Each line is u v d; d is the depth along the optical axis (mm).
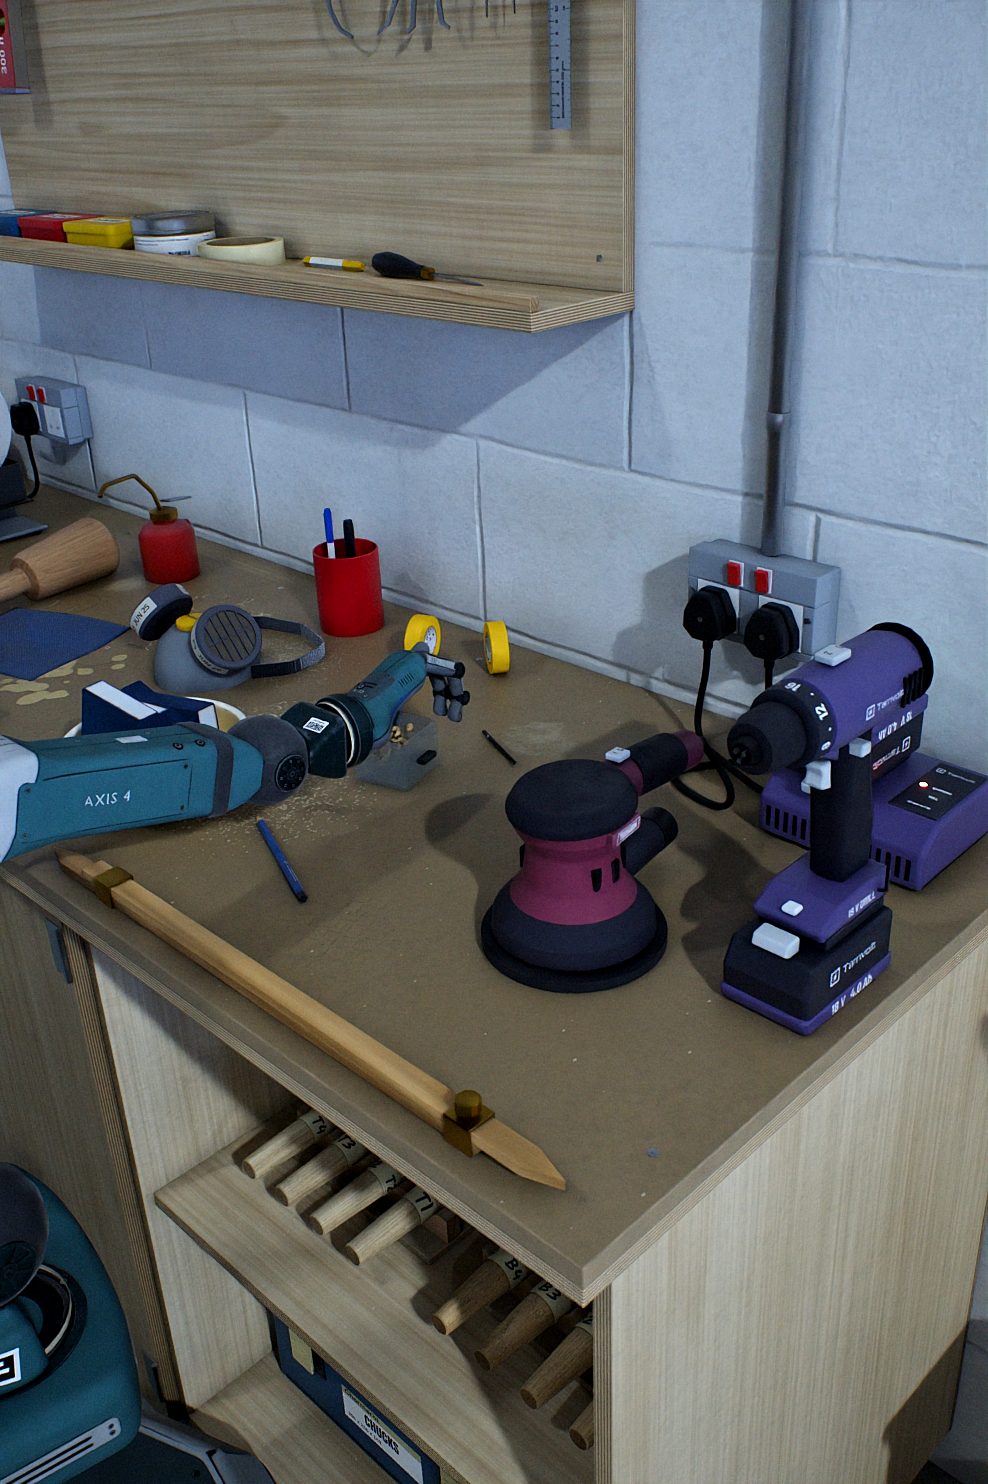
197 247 1682
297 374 1755
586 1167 864
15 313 2224
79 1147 1481
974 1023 1218
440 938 1095
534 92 1314
